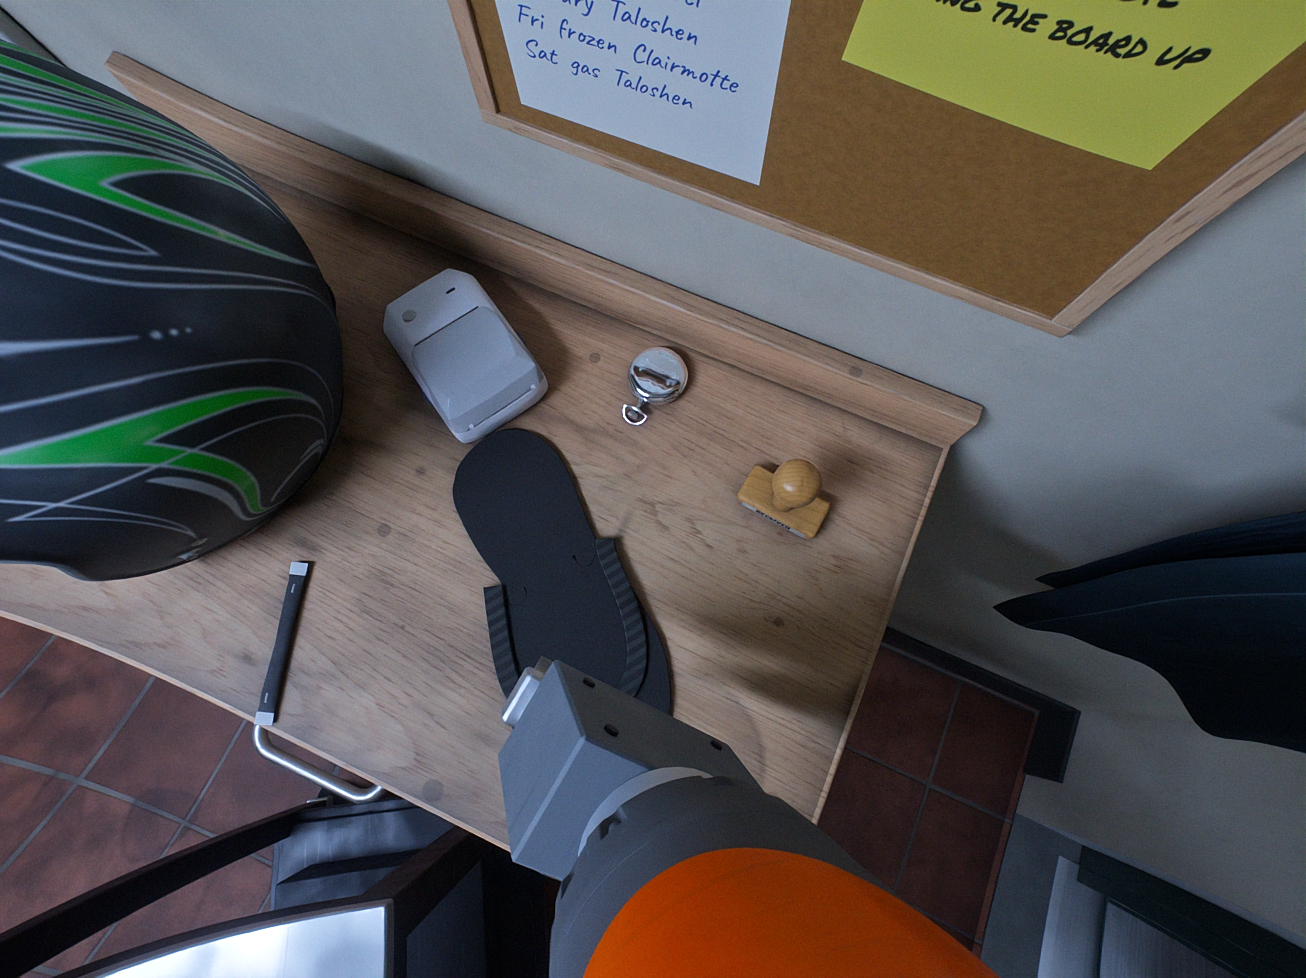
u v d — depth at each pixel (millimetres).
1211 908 1069
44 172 325
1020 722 1372
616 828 220
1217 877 922
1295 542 400
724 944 153
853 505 528
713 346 551
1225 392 397
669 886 181
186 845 1326
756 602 509
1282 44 242
